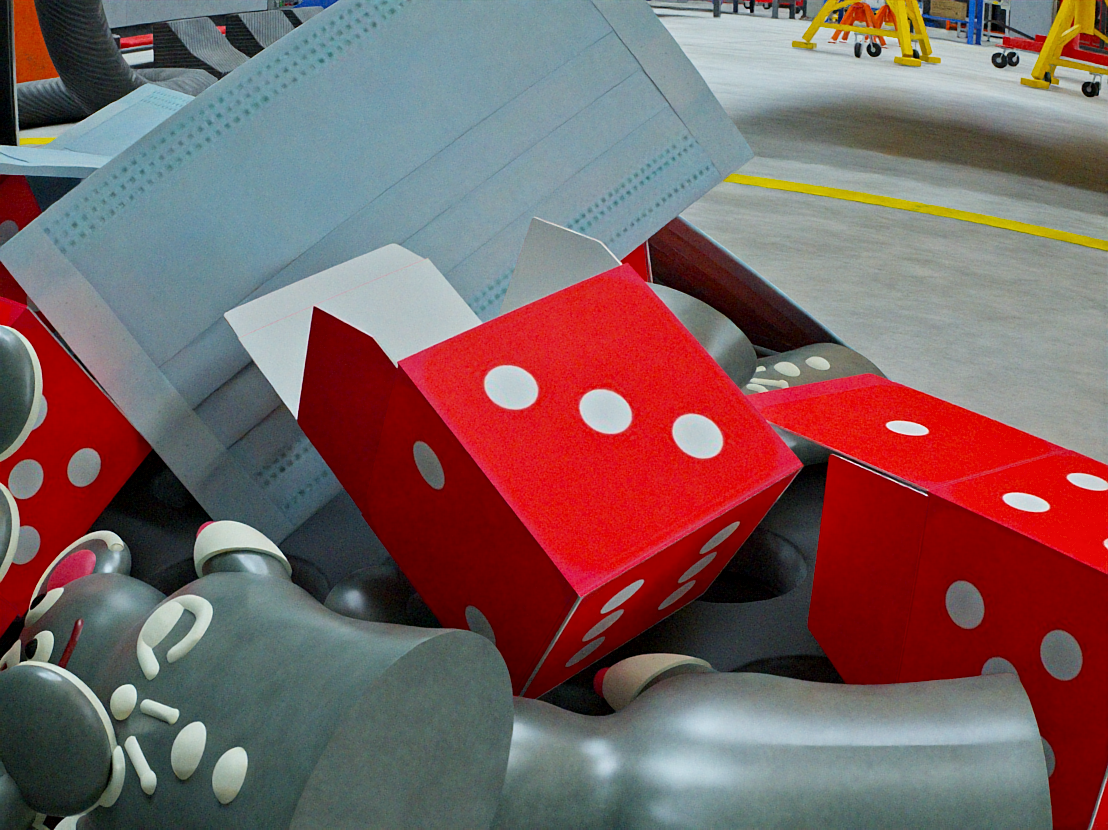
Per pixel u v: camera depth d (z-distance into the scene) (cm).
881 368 91.7
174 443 27.8
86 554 22.8
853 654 24.6
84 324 26.6
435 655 15.7
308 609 17.8
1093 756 20.1
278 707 15.8
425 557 23.2
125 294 26.9
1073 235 150.2
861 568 23.8
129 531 31.6
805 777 17.8
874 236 136.3
